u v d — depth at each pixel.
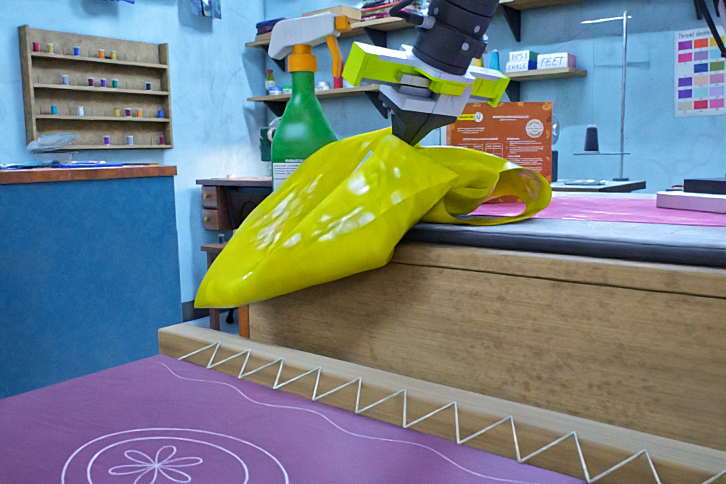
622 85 2.431
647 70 2.539
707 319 0.453
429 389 0.460
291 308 0.712
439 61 0.592
